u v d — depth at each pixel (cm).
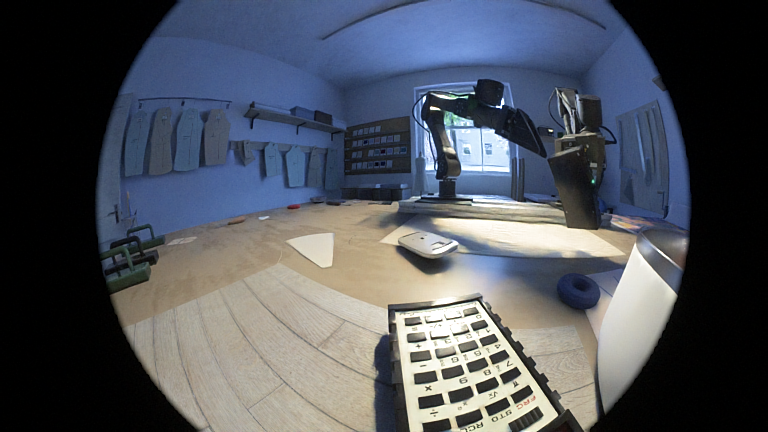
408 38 142.4
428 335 8.7
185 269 13.0
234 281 15.4
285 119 171.6
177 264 12.9
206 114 85.7
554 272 16.3
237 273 17.4
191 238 24.9
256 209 162.7
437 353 7.1
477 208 49.6
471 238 33.2
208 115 88.3
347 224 46.4
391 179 273.9
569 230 30.3
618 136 64.1
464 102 39.5
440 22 108.7
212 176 108.2
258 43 95.7
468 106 38.4
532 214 42.1
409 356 7.2
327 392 5.7
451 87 217.4
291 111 176.1
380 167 274.2
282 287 16.4
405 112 245.5
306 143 224.8
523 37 92.2
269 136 167.7
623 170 66.3
